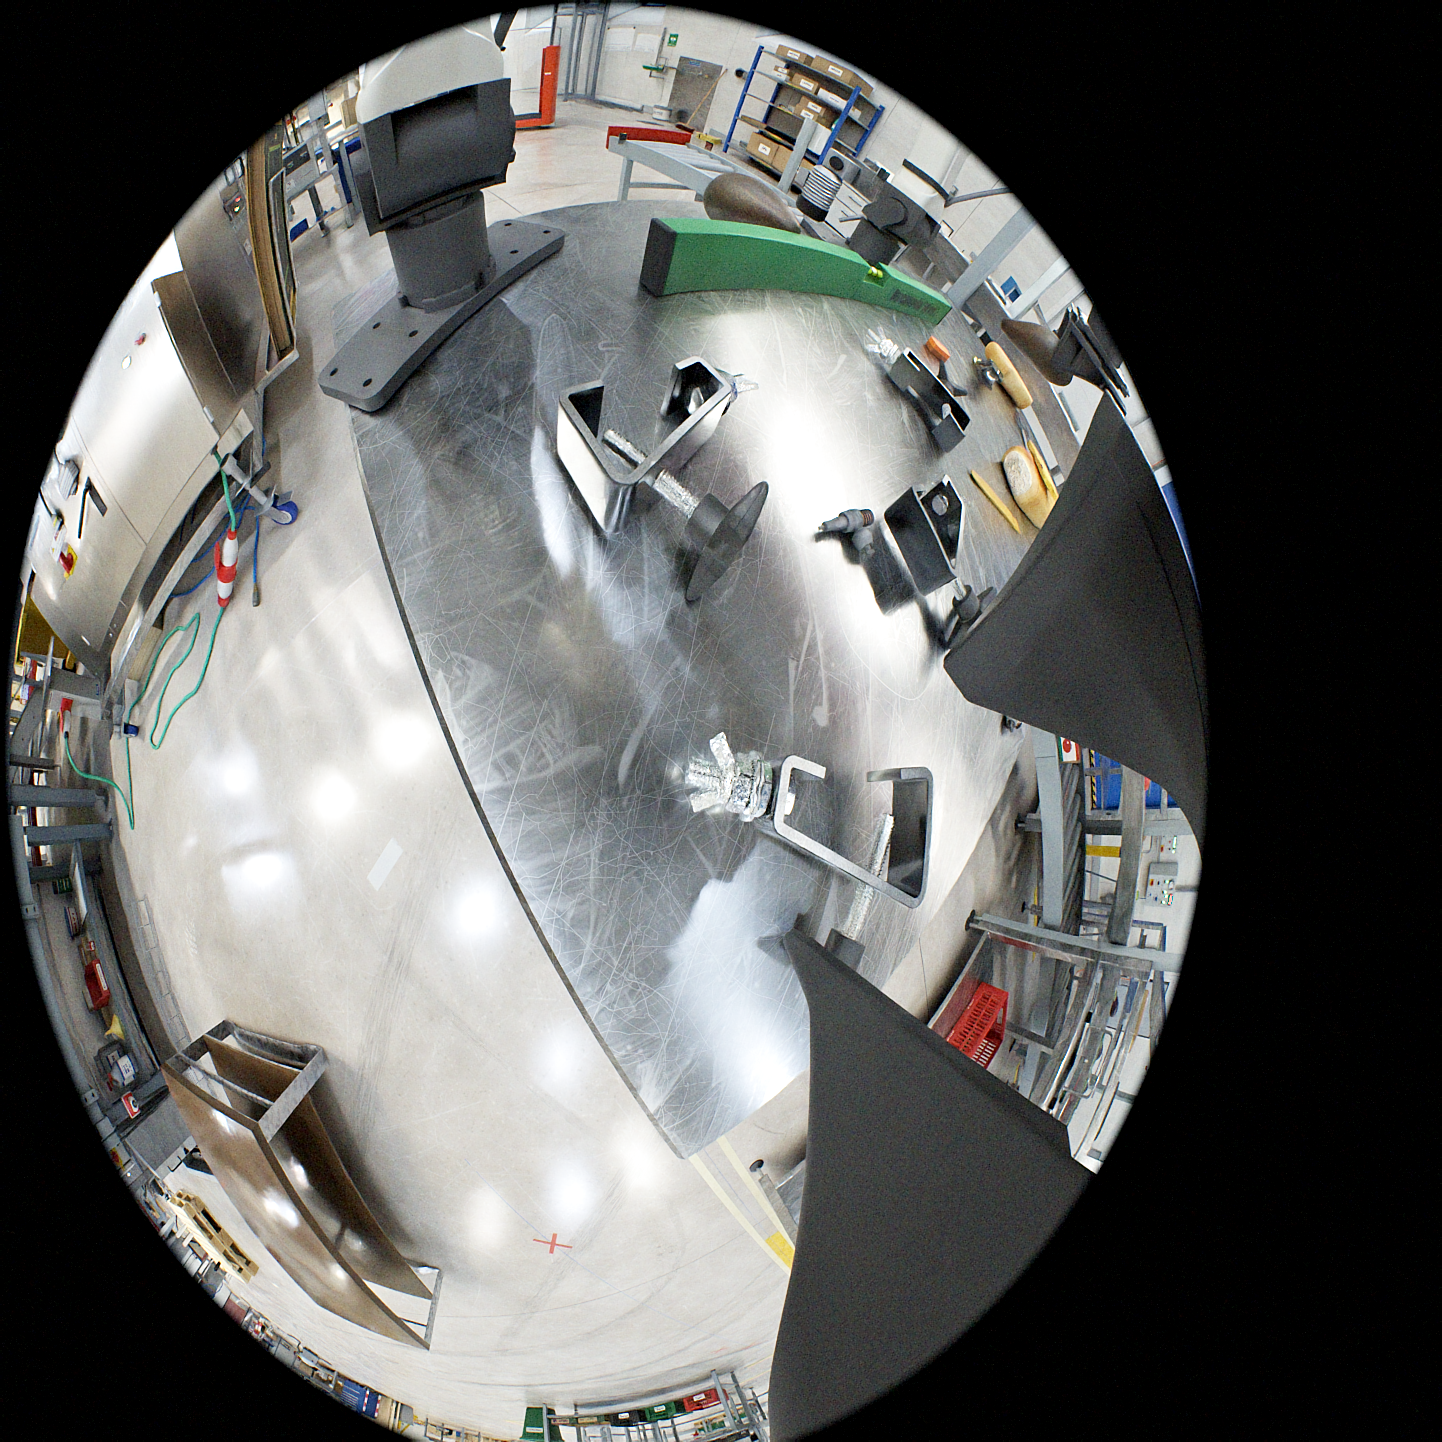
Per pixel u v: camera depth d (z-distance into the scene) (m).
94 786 0.608
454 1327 0.678
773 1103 0.956
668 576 0.167
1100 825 0.571
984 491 0.214
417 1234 0.765
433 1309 0.527
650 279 0.171
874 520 0.186
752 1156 0.937
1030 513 0.225
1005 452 0.221
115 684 0.510
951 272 0.266
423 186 0.065
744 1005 0.160
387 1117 0.815
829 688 0.173
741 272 0.173
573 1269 0.826
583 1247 0.844
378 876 0.874
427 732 0.913
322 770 0.870
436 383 0.160
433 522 0.157
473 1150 0.843
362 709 0.894
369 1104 0.811
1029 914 1.198
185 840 0.766
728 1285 0.876
